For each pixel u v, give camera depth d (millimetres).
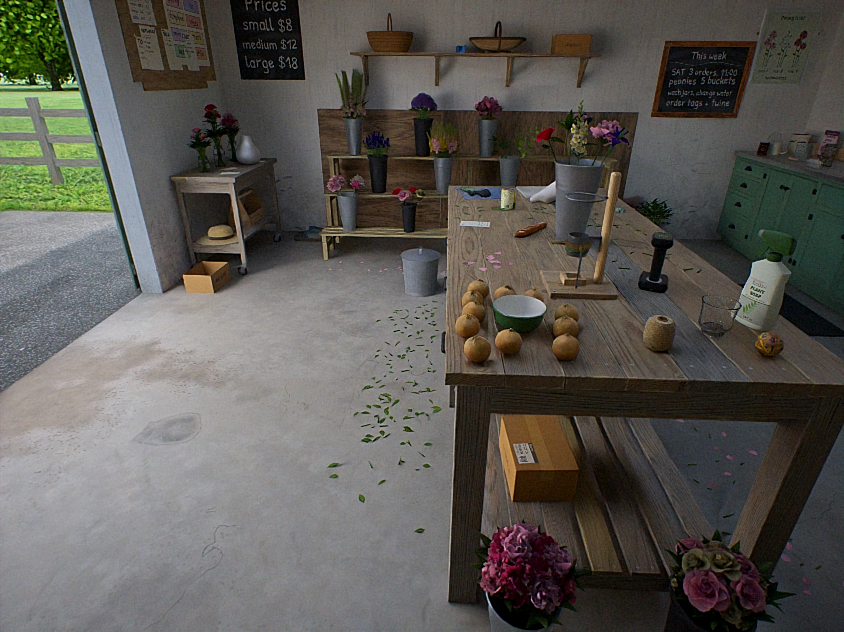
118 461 2128
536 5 4295
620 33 4361
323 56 4540
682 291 1605
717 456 2188
